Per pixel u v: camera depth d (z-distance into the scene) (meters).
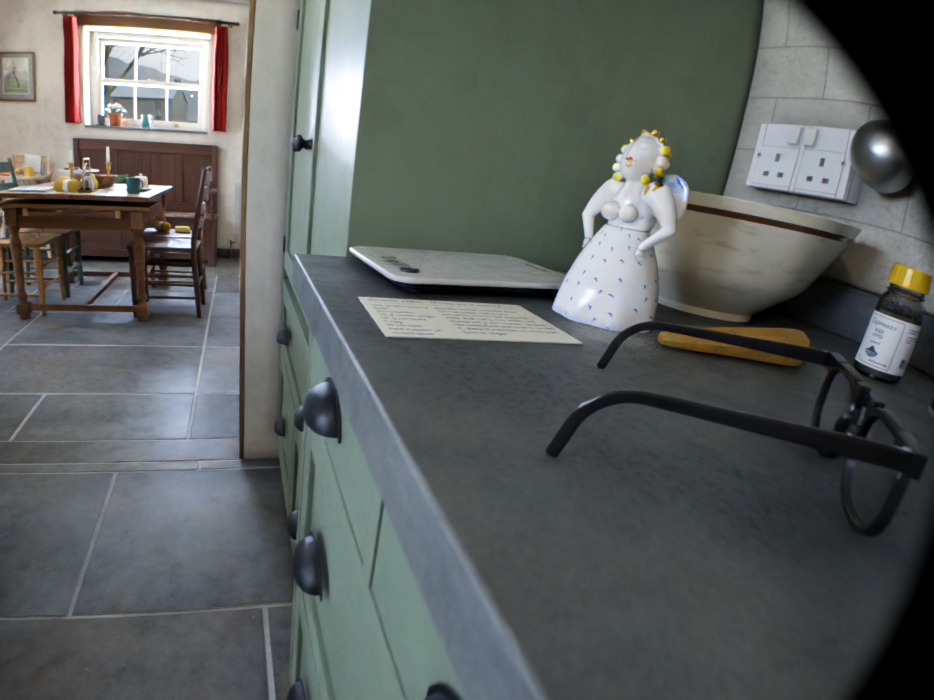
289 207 1.355
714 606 0.136
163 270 3.773
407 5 0.520
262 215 1.444
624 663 0.117
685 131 0.652
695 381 0.319
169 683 0.980
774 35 0.582
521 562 0.149
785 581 0.147
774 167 0.587
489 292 0.505
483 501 0.175
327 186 0.811
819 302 0.560
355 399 0.283
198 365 2.508
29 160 4.194
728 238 0.442
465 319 0.394
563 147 0.627
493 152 0.612
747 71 0.630
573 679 0.112
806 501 0.193
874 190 0.487
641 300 0.409
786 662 0.117
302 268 0.525
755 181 0.616
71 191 2.685
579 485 0.191
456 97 0.574
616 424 0.245
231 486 1.626
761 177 0.607
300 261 0.556
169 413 2.028
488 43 0.554
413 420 0.227
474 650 0.139
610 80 0.601
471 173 0.617
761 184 0.608
